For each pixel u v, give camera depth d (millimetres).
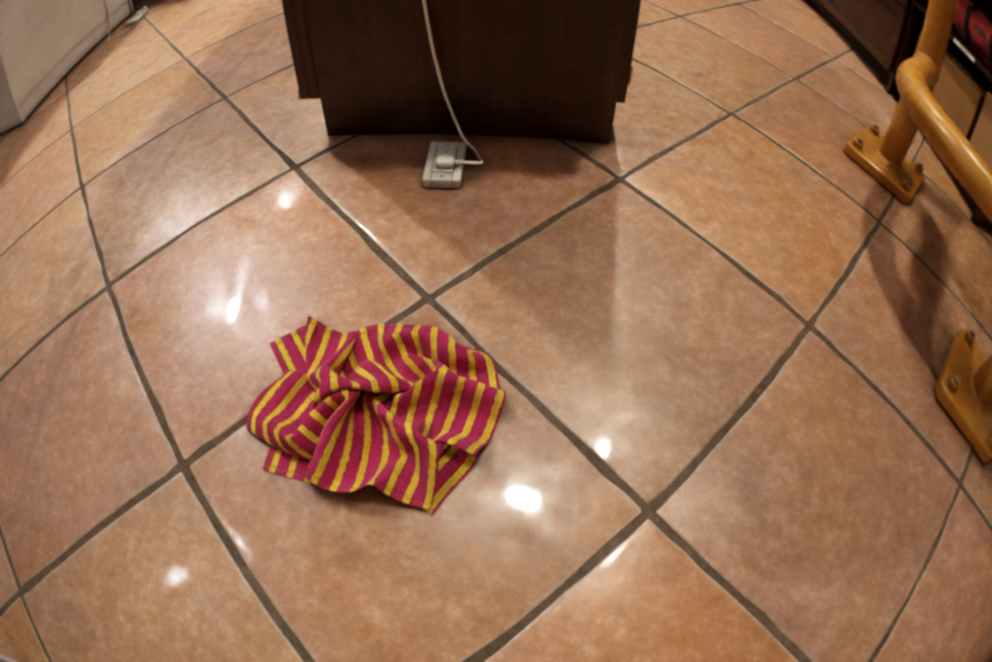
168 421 748
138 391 775
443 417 762
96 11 1604
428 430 739
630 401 777
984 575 546
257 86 1273
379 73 989
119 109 1295
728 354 820
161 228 980
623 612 612
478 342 831
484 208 988
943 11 653
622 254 930
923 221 1037
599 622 606
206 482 698
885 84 1488
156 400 769
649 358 816
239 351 820
